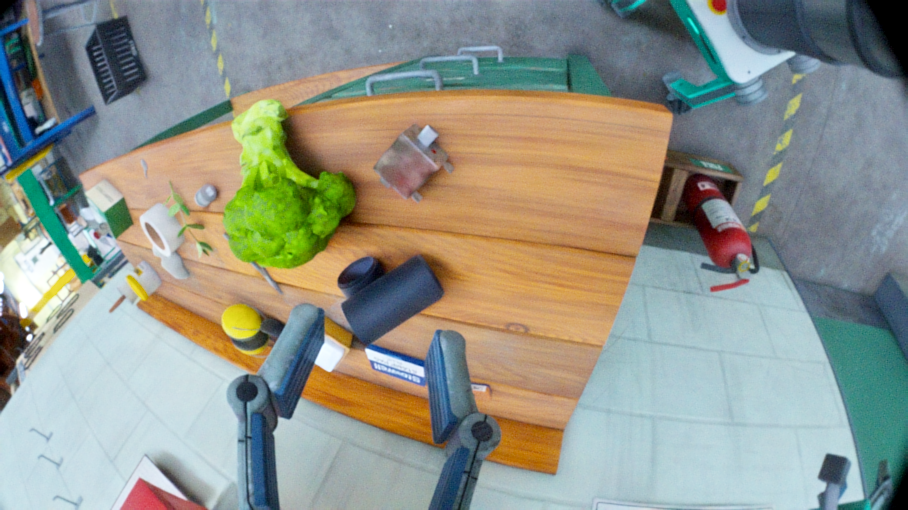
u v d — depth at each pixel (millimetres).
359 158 326
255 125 282
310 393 679
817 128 583
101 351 836
